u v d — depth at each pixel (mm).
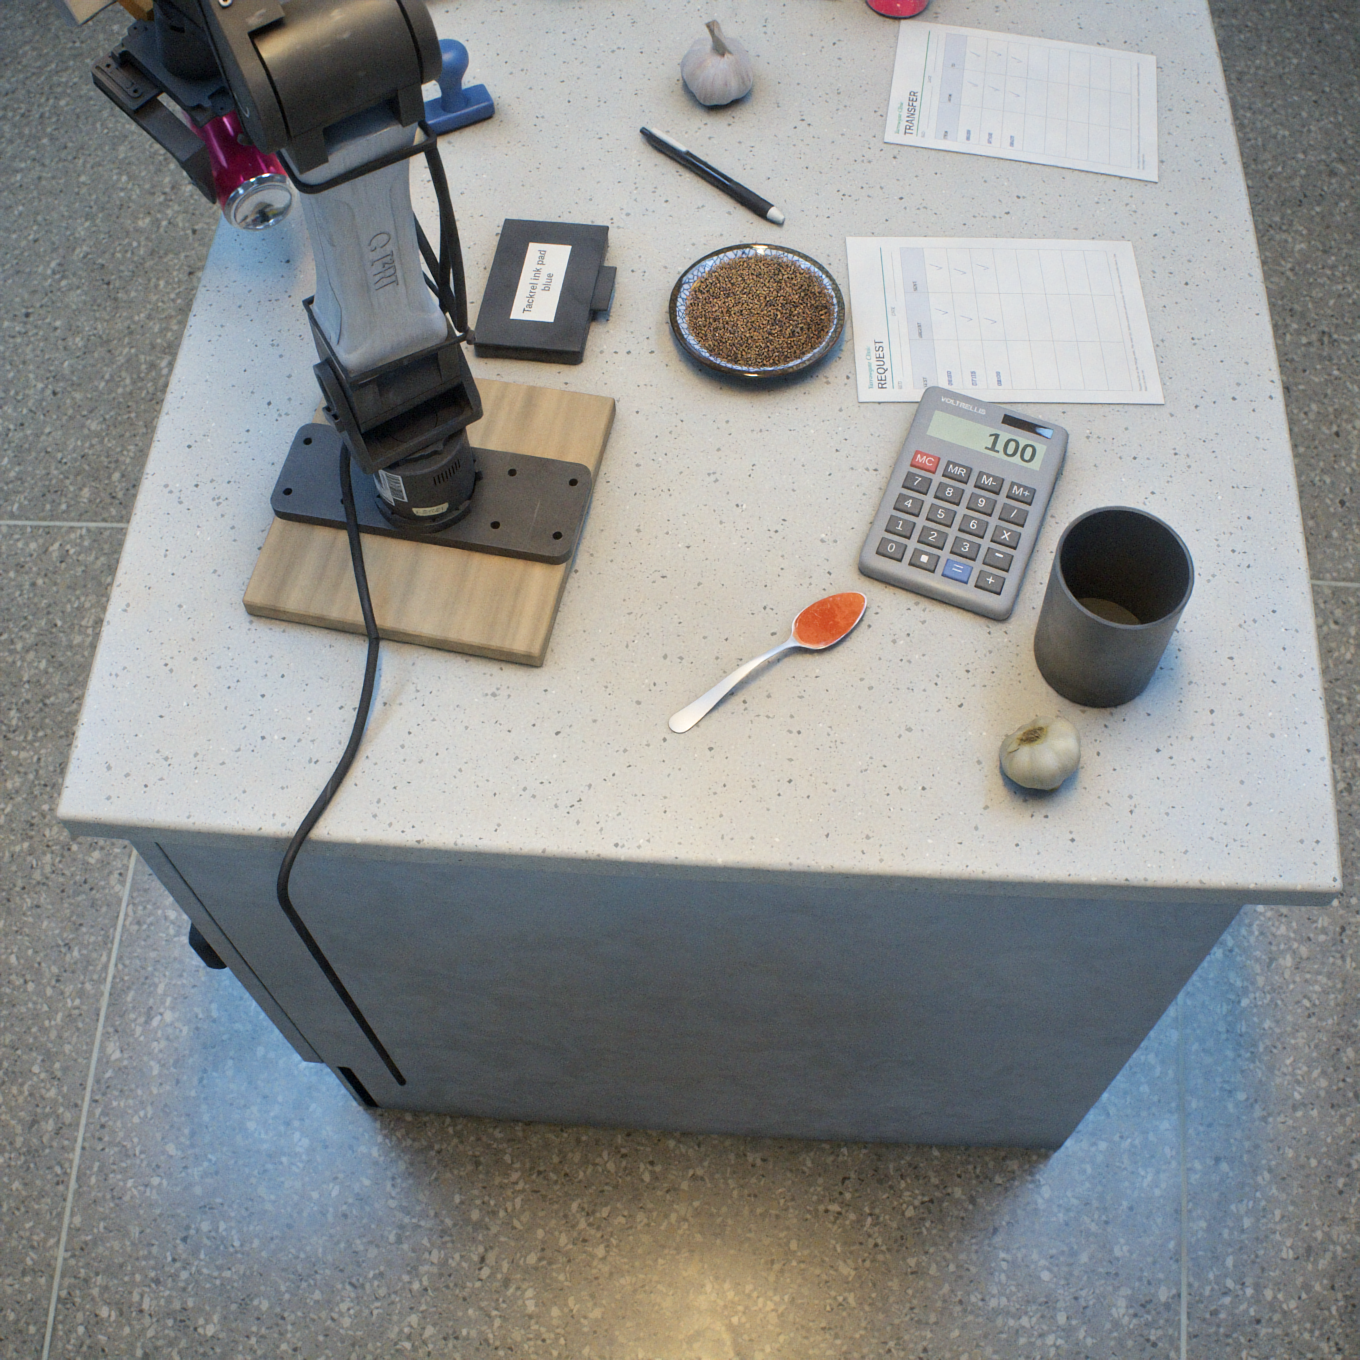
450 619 1038
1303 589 1044
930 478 1070
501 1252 1585
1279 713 1003
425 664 1042
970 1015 1249
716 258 1163
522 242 1181
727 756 1005
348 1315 1558
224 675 1044
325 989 1319
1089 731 1003
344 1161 1632
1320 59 2330
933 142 1236
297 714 1029
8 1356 1538
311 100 725
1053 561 955
